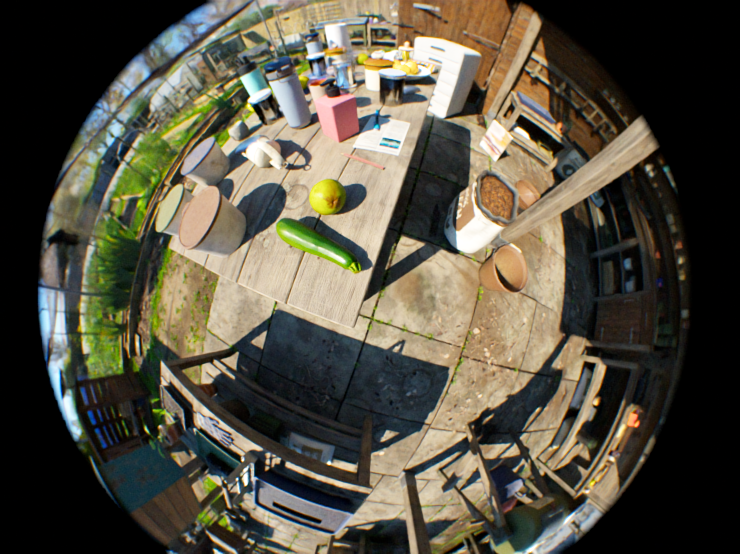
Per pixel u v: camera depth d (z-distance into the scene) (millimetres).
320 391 1079
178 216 300
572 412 863
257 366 1114
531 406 955
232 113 1593
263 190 395
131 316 1138
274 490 376
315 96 407
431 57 667
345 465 784
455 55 523
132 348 1123
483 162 1218
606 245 801
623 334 460
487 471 555
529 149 1104
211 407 532
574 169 915
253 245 378
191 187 1379
